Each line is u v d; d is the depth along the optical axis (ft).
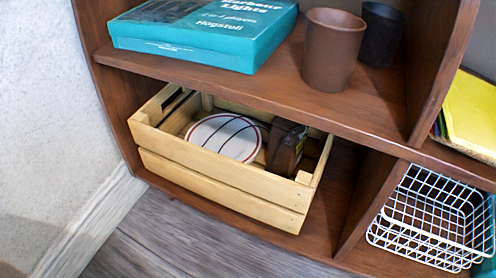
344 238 1.485
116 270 1.844
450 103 0.909
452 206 1.819
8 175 1.076
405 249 1.599
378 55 1.154
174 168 1.795
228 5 1.313
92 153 1.752
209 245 2.089
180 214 2.285
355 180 2.053
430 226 1.710
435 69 0.669
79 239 1.706
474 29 1.194
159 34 1.152
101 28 1.317
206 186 1.754
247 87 1.052
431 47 0.757
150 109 1.845
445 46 0.593
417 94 0.850
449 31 0.566
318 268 1.950
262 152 2.201
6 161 1.050
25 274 1.219
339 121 0.922
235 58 1.088
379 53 1.145
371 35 1.110
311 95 1.025
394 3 1.405
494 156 0.698
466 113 0.868
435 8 0.748
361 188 1.625
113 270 1.839
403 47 1.442
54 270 1.458
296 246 1.670
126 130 1.835
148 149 1.863
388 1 1.418
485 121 0.840
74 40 1.305
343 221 1.796
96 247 1.917
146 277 1.838
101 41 1.357
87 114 1.610
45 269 1.368
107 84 1.529
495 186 0.710
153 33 1.162
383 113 0.963
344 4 1.578
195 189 1.857
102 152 1.850
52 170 1.421
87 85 1.533
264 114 2.368
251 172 1.432
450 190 1.939
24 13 0.900
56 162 1.443
